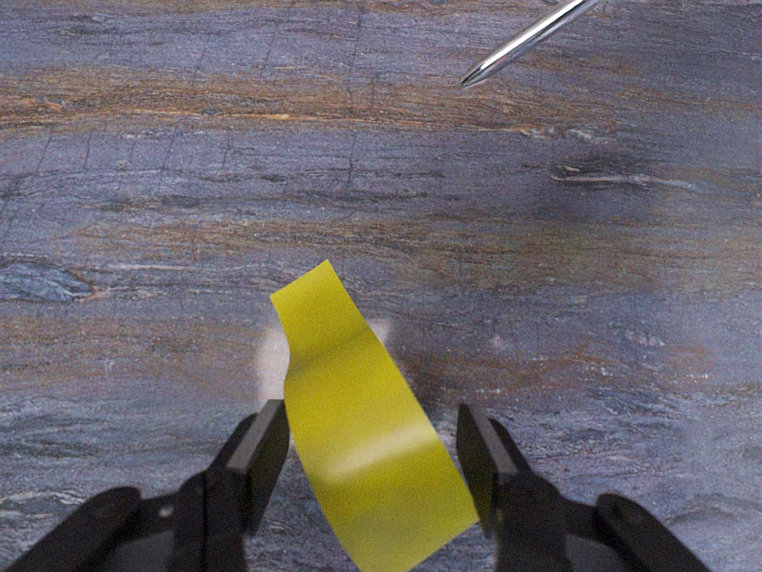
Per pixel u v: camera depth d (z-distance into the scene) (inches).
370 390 4.25
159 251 7.52
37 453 6.68
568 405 7.49
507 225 8.14
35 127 7.84
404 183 8.17
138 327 7.21
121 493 2.94
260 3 8.79
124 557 2.71
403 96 8.58
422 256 7.87
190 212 7.72
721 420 7.64
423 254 7.88
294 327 6.94
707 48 9.44
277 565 6.60
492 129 8.57
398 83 8.63
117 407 6.91
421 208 8.08
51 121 7.89
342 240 7.82
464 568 6.79
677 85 9.16
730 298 8.17
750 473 7.47
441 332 7.59
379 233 7.91
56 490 6.59
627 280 8.09
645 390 7.65
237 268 7.56
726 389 7.77
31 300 7.17
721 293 8.18
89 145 7.84
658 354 7.82
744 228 8.52
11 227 7.41
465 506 4.09
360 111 8.43
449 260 7.90
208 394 7.07
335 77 8.55
